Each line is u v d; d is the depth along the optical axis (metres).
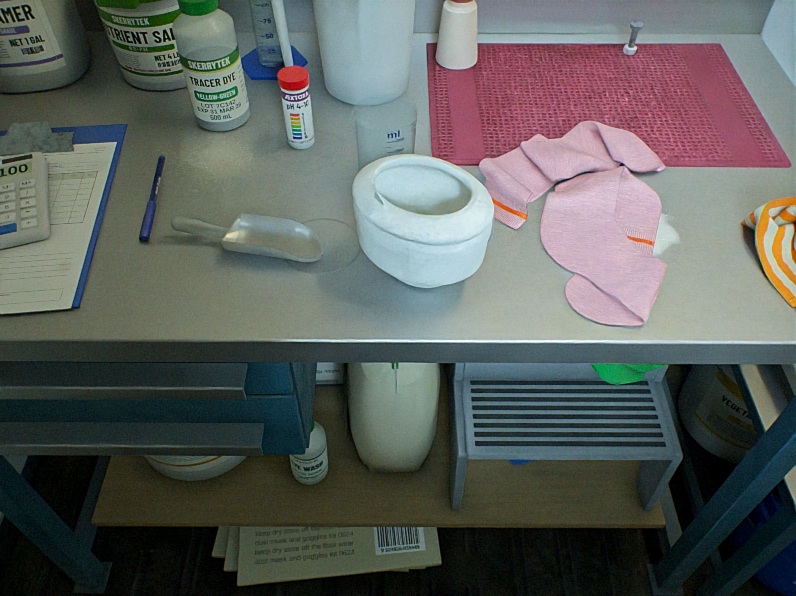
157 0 0.846
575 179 0.804
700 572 1.364
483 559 1.380
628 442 1.174
